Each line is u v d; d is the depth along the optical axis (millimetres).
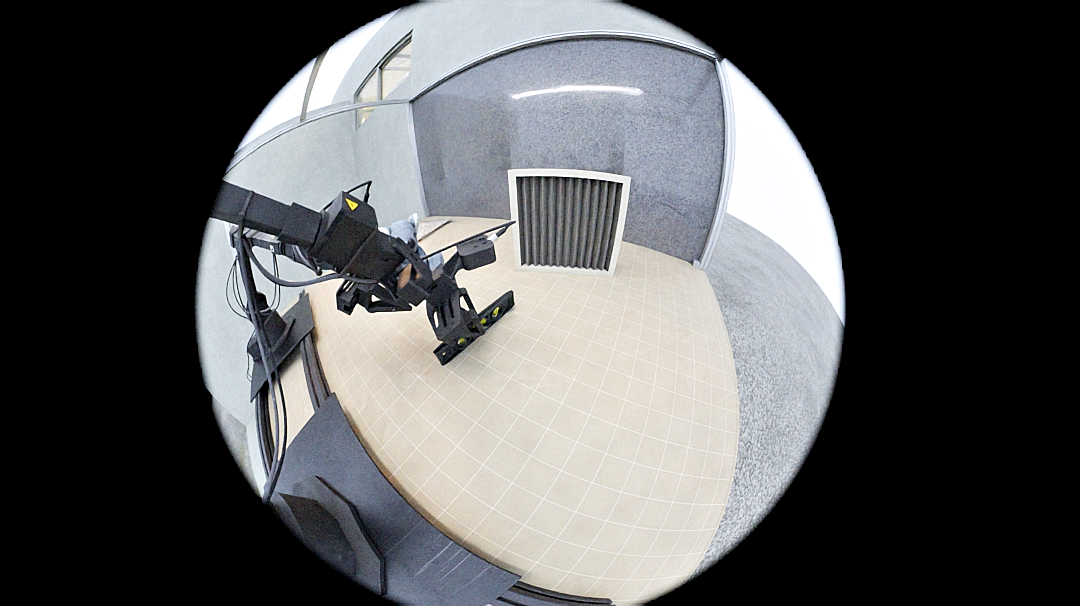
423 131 775
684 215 489
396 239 200
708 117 193
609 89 325
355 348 343
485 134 670
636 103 320
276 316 284
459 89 519
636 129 394
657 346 315
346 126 931
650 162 449
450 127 703
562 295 446
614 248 439
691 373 257
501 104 533
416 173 991
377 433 211
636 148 443
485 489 168
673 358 288
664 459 164
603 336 347
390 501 110
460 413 251
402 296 213
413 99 607
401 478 164
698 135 271
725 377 228
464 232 834
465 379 296
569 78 350
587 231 442
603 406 246
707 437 162
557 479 175
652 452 178
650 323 361
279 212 53
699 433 173
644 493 135
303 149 639
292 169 657
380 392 268
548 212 426
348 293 205
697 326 337
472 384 289
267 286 852
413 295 219
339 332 382
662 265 548
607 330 357
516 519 136
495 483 175
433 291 252
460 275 539
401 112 734
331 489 88
